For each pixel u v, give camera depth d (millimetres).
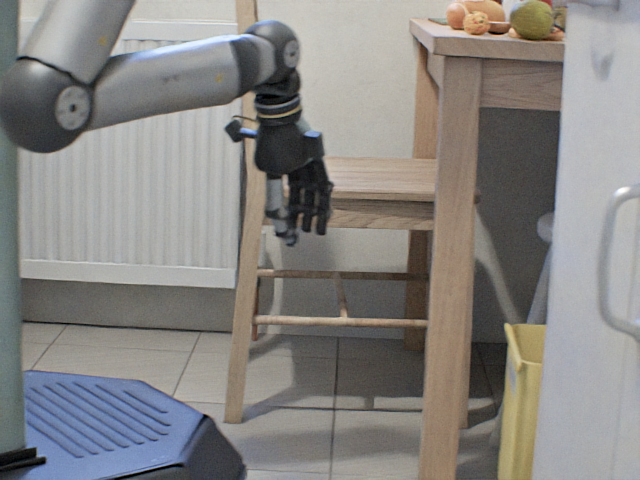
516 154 2839
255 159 1516
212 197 2780
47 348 2747
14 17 1332
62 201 2786
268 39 1441
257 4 2782
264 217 2268
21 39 2710
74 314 2946
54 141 1180
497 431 2254
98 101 1214
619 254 1176
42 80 1158
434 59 2450
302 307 2928
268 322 2311
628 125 1153
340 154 2850
